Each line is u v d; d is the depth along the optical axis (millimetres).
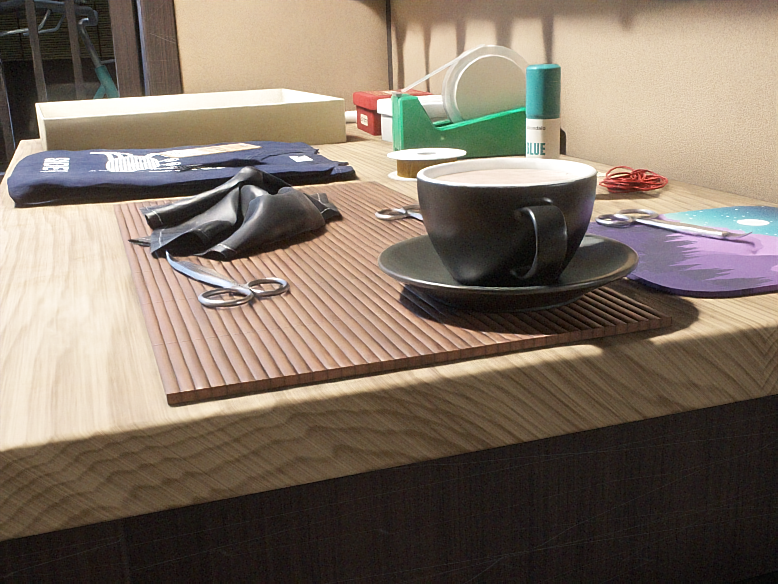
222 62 1302
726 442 472
